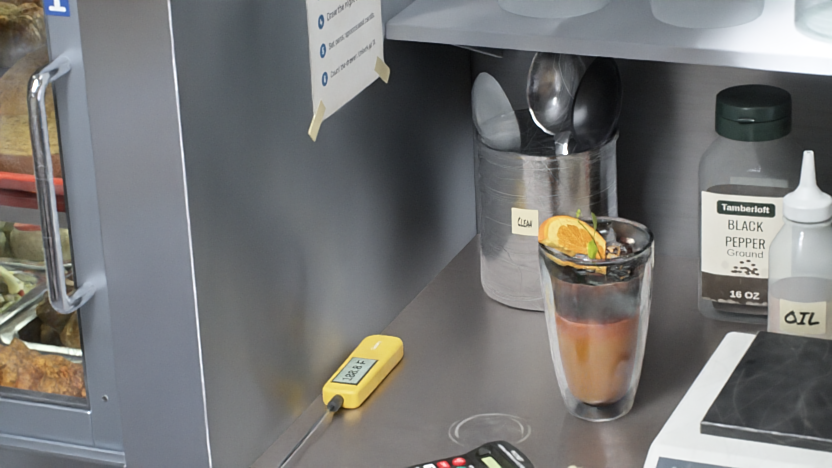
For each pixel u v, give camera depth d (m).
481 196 2.102
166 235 1.730
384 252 2.067
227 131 1.759
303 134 1.884
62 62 1.710
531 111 2.141
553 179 2.046
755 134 1.986
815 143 2.109
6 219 1.867
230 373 1.808
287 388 1.909
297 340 1.916
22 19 2.171
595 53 1.948
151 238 1.736
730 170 2.150
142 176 1.718
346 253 1.990
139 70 1.685
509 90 2.205
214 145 1.741
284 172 1.859
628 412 1.910
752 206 2.009
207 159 1.733
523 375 1.981
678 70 2.133
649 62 2.141
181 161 1.700
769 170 2.136
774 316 1.898
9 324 2.189
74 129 1.738
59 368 2.017
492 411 1.922
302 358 1.929
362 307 2.035
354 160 1.984
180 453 1.801
